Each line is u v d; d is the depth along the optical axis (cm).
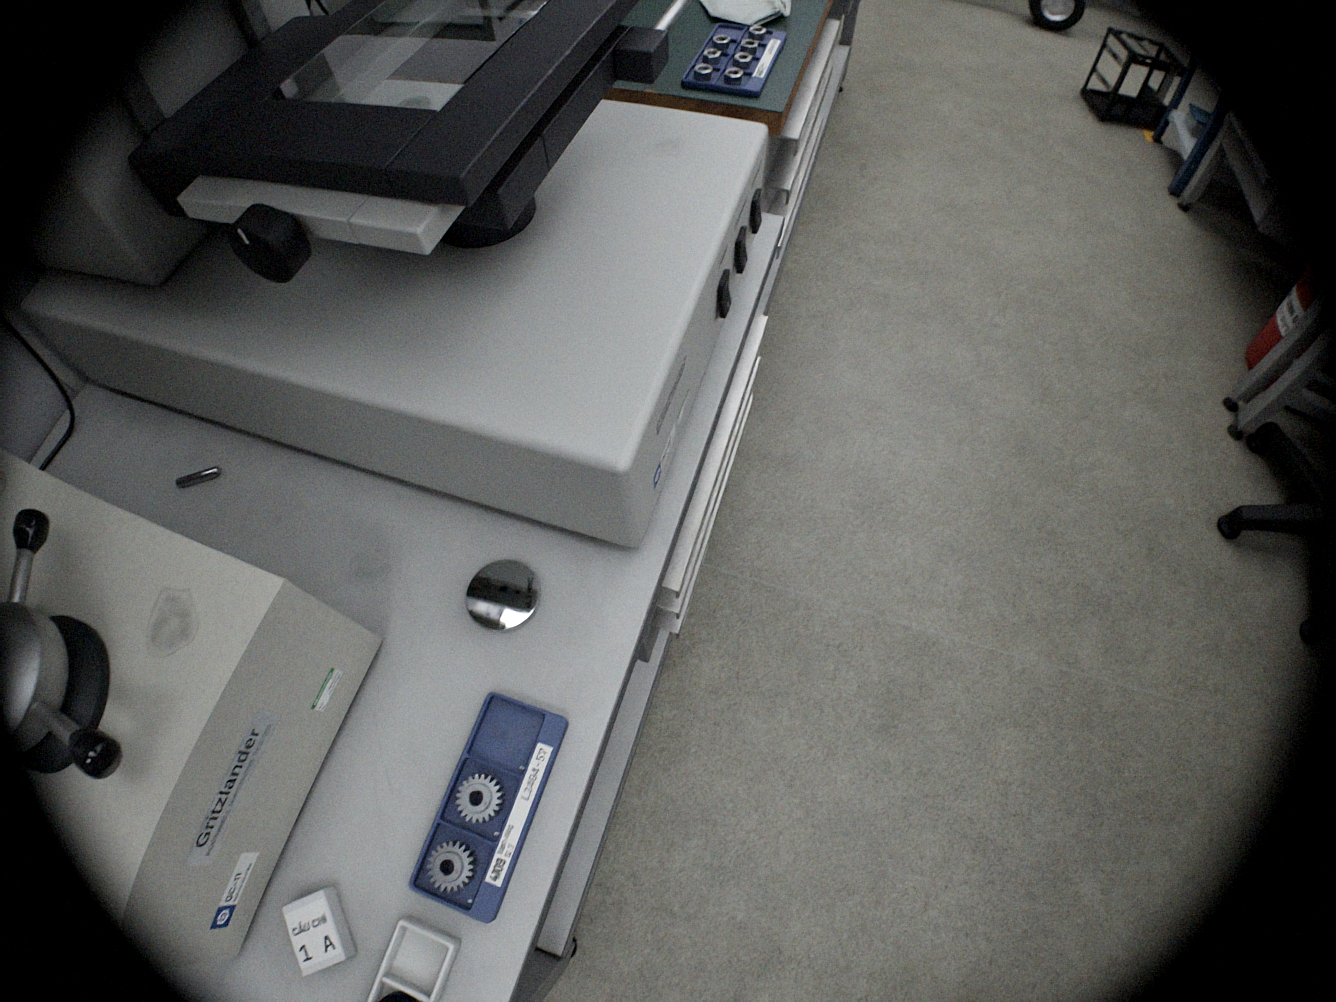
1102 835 94.4
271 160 29.8
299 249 30.0
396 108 30.9
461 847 39.4
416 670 46.6
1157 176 180.0
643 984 87.7
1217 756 98.6
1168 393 137.5
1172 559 117.5
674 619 71.8
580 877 81.0
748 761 103.2
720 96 62.0
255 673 33.6
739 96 61.9
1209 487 125.1
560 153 38.3
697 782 101.9
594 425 38.8
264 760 35.9
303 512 53.4
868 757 102.8
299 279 46.3
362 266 46.6
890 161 180.5
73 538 35.9
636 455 38.6
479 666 46.7
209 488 54.9
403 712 45.1
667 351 41.6
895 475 128.6
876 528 123.0
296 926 36.5
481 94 31.1
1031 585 116.2
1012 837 95.4
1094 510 123.4
